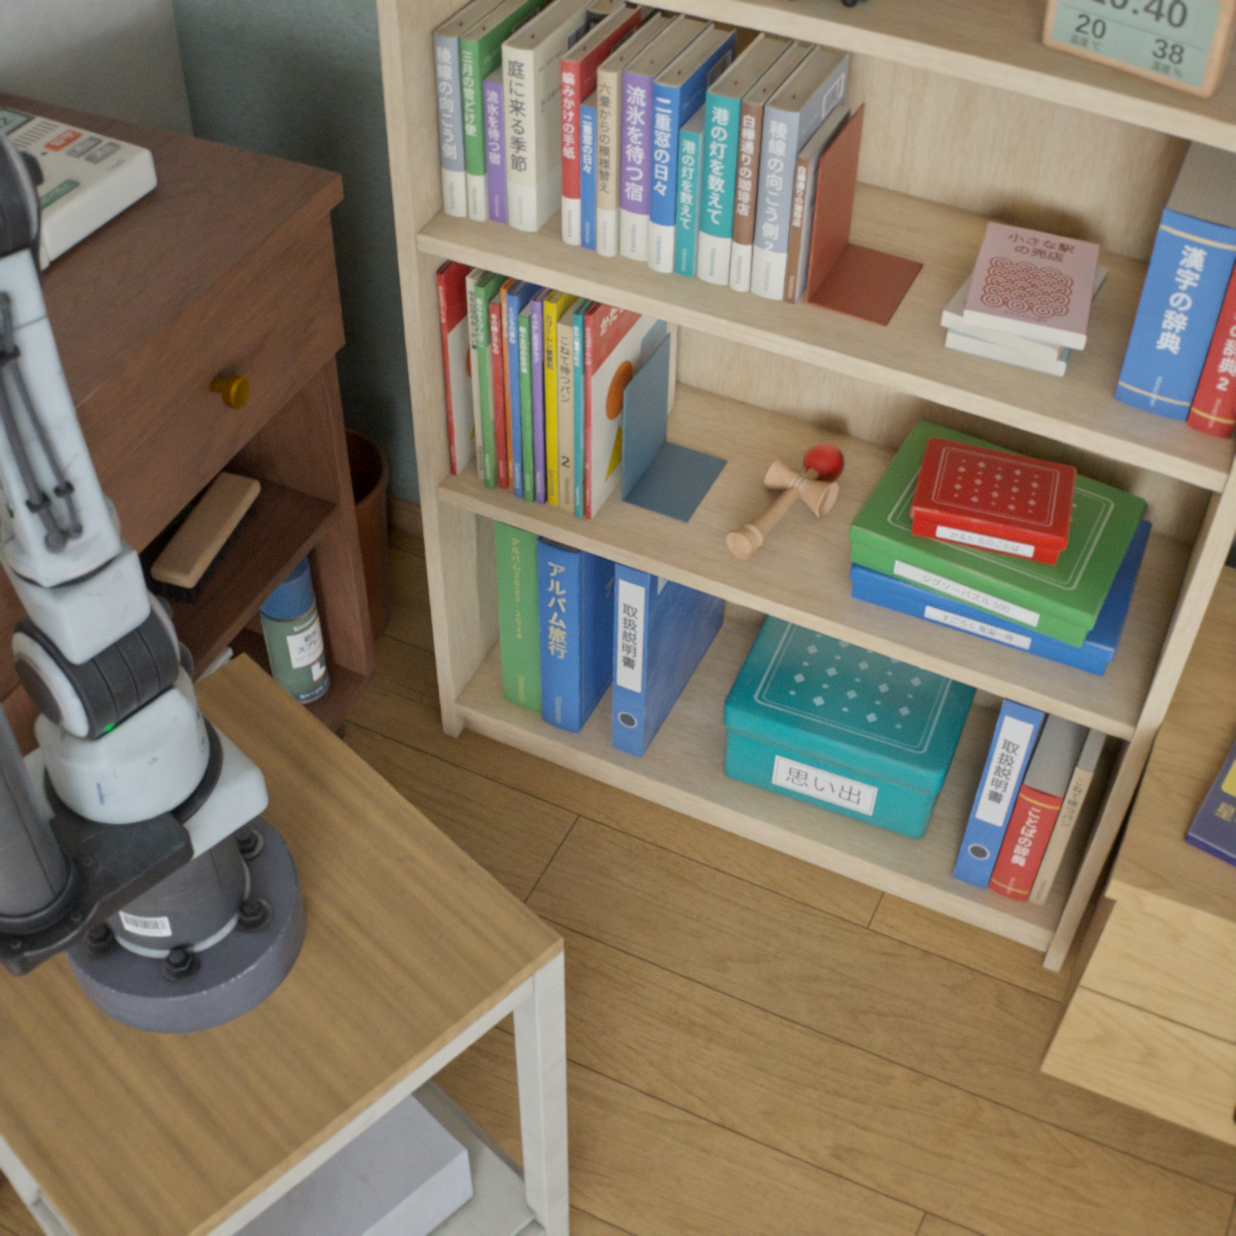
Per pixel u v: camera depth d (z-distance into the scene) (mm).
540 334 1551
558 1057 1234
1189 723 1474
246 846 1108
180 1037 1063
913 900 1857
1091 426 1306
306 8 1756
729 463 1757
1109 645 1510
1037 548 1507
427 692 2086
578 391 1575
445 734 2037
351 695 1923
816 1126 1664
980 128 1470
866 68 1483
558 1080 1260
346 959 1108
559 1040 1216
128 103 1834
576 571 1751
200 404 1400
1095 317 1413
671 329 1729
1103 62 1124
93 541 827
